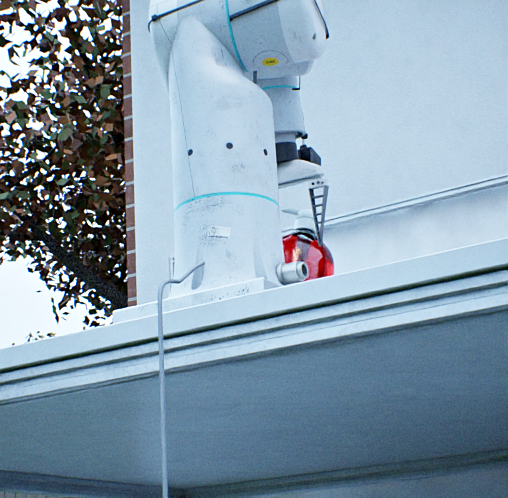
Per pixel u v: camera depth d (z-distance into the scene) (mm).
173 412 1562
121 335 1156
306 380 1395
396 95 2667
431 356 1299
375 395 1525
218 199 1199
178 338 1129
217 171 1210
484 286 970
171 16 1290
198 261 1185
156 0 1307
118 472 2179
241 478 2405
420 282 993
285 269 1185
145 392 1410
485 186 2372
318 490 2506
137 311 1168
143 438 1777
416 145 2605
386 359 1301
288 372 1341
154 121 3039
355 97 2726
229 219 1191
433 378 1431
